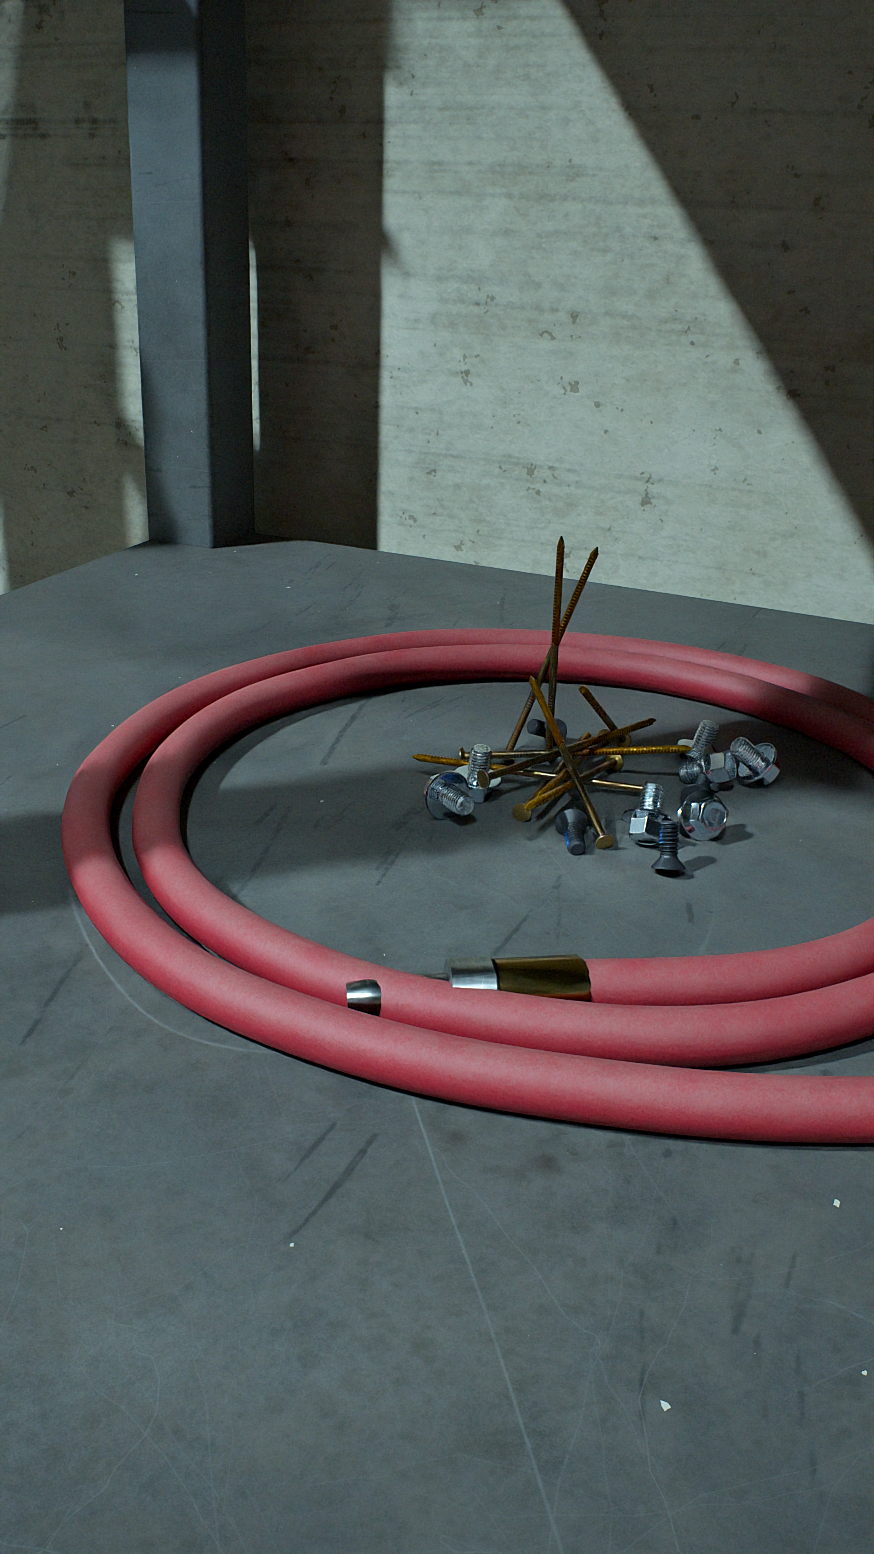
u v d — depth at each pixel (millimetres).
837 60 648
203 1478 230
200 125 708
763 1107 310
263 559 786
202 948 390
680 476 759
